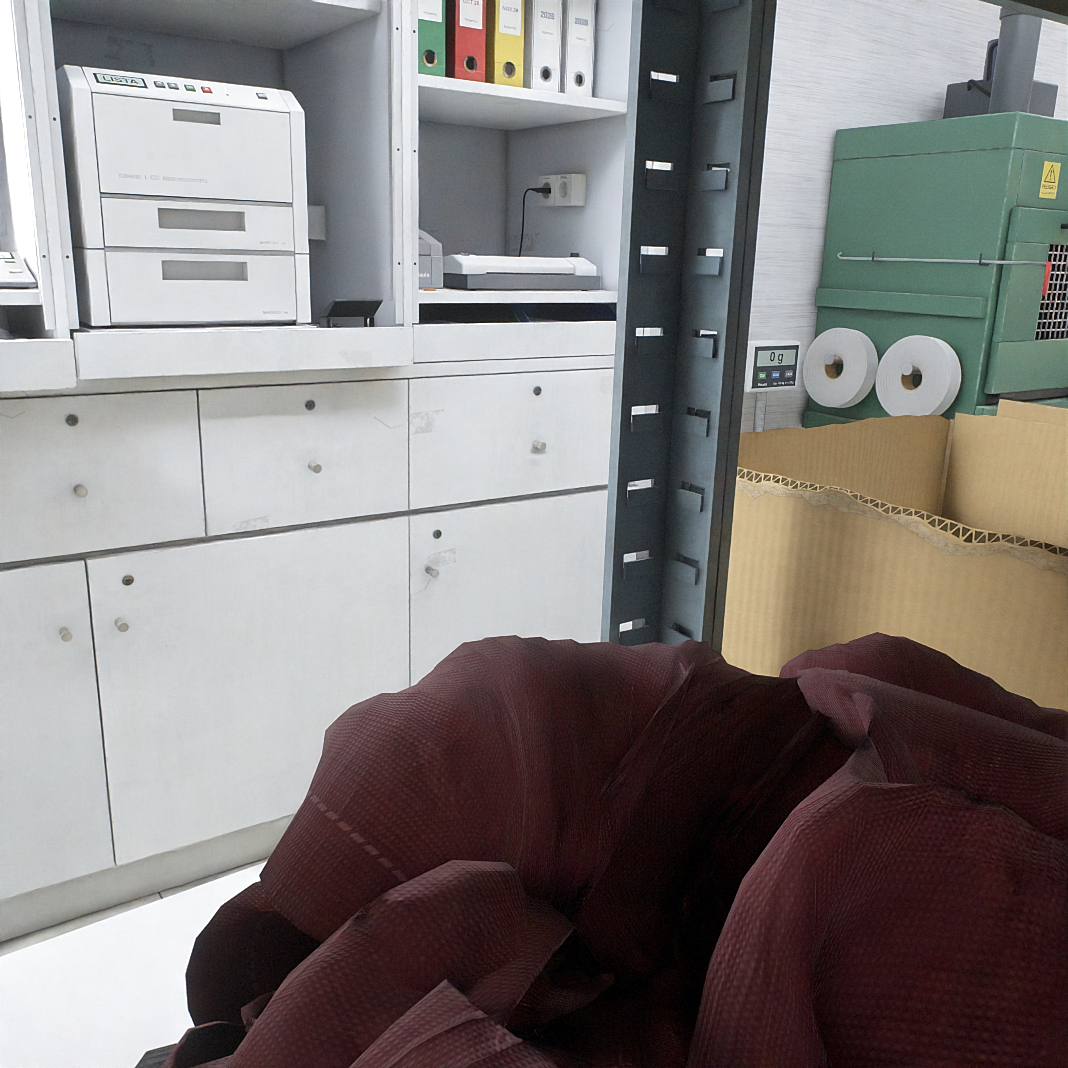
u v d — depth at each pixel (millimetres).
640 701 219
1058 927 150
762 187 3296
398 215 1922
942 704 232
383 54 1907
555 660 227
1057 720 306
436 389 2056
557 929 184
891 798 146
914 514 491
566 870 196
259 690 1995
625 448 491
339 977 161
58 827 1833
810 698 233
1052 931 149
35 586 1711
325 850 211
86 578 1775
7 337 1617
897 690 231
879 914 148
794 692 242
